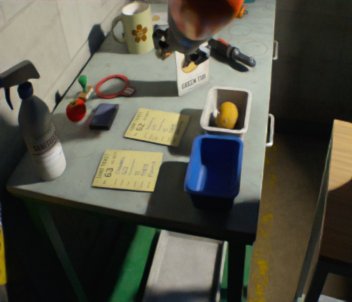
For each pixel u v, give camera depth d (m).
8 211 0.881
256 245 1.663
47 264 1.073
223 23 0.547
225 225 0.691
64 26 1.062
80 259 1.284
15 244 0.915
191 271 1.381
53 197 0.795
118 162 0.837
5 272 0.868
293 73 1.920
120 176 0.806
